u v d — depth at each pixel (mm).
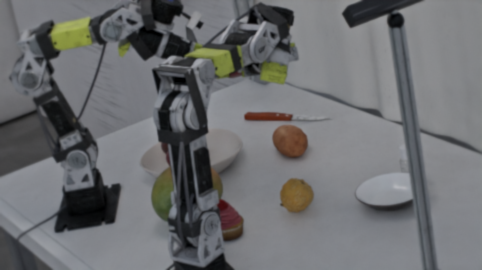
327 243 2219
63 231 2470
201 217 2077
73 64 4835
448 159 2452
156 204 2348
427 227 1969
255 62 2146
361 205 2335
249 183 2524
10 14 5289
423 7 2460
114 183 2653
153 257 2295
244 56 2120
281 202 2413
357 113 2767
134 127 2946
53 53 2374
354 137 2644
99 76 4637
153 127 2922
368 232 2228
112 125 4705
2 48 5307
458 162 2430
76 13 4609
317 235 2255
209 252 2090
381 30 2605
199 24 2420
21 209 2615
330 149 2608
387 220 2258
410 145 1906
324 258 2169
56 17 4812
